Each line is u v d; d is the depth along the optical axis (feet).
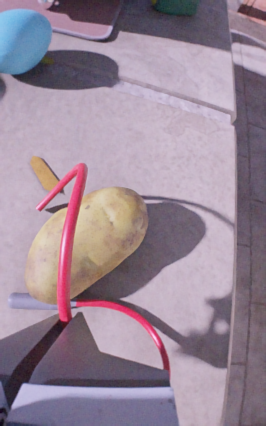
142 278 0.652
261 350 3.569
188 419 0.552
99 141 0.770
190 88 0.938
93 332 0.582
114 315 0.606
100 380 0.197
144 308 0.627
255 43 6.560
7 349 0.243
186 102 0.924
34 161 0.691
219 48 1.088
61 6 0.941
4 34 0.628
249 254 4.096
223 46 1.102
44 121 0.753
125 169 0.755
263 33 6.936
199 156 0.834
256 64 6.141
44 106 0.772
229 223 0.768
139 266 0.661
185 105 0.917
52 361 0.223
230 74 1.031
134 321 0.611
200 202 0.772
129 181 0.744
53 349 0.249
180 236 0.717
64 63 0.859
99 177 0.727
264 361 3.517
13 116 0.736
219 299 0.677
